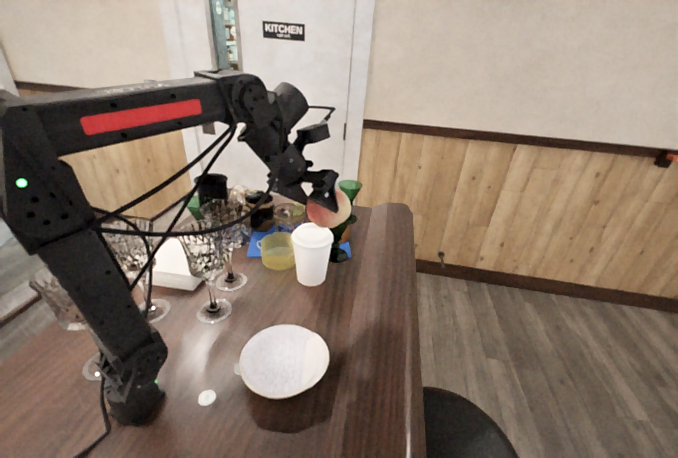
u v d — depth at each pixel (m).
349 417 0.491
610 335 2.134
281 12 1.882
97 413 0.490
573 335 2.110
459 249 2.427
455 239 2.392
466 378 1.780
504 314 2.231
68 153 0.307
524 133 1.971
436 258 2.498
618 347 2.050
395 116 2.046
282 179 0.540
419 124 2.038
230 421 0.492
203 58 2.078
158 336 0.456
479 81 1.879
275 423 0.494
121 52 2.148
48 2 2.074
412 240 0.962
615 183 2.024
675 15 1.604
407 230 0.970
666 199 2.020
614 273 2.312
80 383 0.528
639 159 1.938
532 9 1.687
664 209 2.050
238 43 1.997
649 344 2.089
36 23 2.151
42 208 0.292
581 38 1.711
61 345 0.587
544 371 1.857
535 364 1.894
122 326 0.409
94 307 0.374
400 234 0.940
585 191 2.076
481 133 1.998
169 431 0.475
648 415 1.670
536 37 1.740
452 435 0.792
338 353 0.609
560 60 1.770
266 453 0.458
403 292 0.721
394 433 0.462
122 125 0.333
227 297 0.716
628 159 1.948
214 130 2.300
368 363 0.563
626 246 2.204
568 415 1.643
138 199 0.347
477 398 1.685
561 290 2.431
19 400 0.498
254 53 2.012
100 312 0.382
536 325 2.163
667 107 1.792
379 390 0.518
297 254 0.728
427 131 2.044
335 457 0.449
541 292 2.464
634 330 2.188
